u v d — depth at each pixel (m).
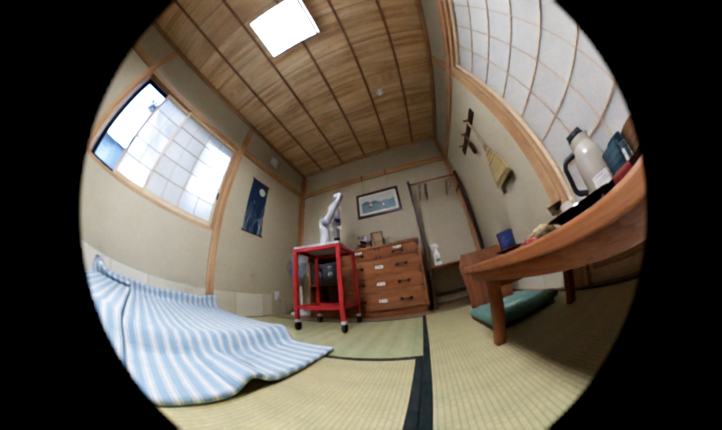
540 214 0.651
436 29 0.880
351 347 0.697
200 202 1.185
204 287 0.993
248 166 1.882
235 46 0.877
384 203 2.429
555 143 0.429
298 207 2.866
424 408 0.183
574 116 0.235
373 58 1.411
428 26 0.954
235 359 0.316
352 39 1.179
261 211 2.001
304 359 0.482
